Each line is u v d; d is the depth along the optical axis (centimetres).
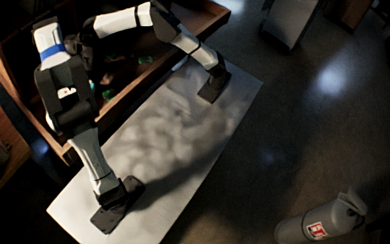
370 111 230.6
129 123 82.5
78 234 58.6
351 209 87.4
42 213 120.8
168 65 98.0
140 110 86.2
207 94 94.2
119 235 61.4
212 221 140.4
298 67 240.6
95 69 80.0
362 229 146.8
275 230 140.4
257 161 169.3
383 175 181.6
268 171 166.1
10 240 103.8
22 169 69.0
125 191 58.8
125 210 64.3
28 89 77.0
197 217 140.5
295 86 222.0
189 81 97.7
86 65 77.4
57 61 36.0
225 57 224.8
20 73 80.3
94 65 78.8
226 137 86.1
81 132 41.2
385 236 116.4
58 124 37.4
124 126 81.5
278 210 150.2
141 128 82.3
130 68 95.8
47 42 39.9
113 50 100.2
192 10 127.9
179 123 86.0
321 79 238.7
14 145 63.8
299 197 157.8
